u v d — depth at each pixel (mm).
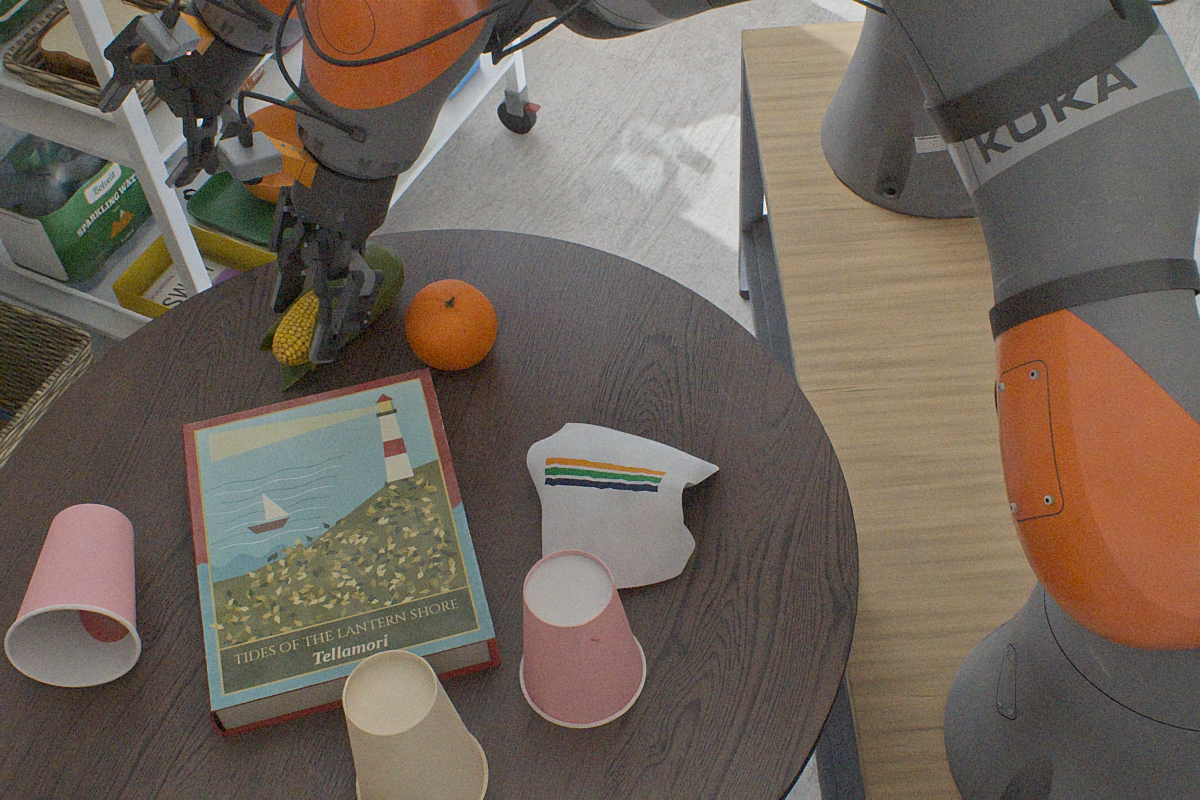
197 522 1094
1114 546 760
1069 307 782
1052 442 781
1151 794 968
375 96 1043
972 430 1308
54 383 1710
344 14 1010
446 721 915
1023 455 802
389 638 1023
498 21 1107
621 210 2128
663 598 1079
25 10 1618
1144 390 759
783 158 1544
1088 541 768
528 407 1199
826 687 1027
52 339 1795
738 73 2310
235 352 1253
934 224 1472
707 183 2155
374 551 1070
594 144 2221
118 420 1212
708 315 1252
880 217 1482
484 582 1095
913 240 1459
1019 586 1205
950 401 1329
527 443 1175
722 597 1077
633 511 1061
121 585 1043
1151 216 778
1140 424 756
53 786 1009
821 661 1040
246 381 1232
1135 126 784
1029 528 805
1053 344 787
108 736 1031
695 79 2306
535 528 1123
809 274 1437
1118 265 772
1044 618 972
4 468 1186
